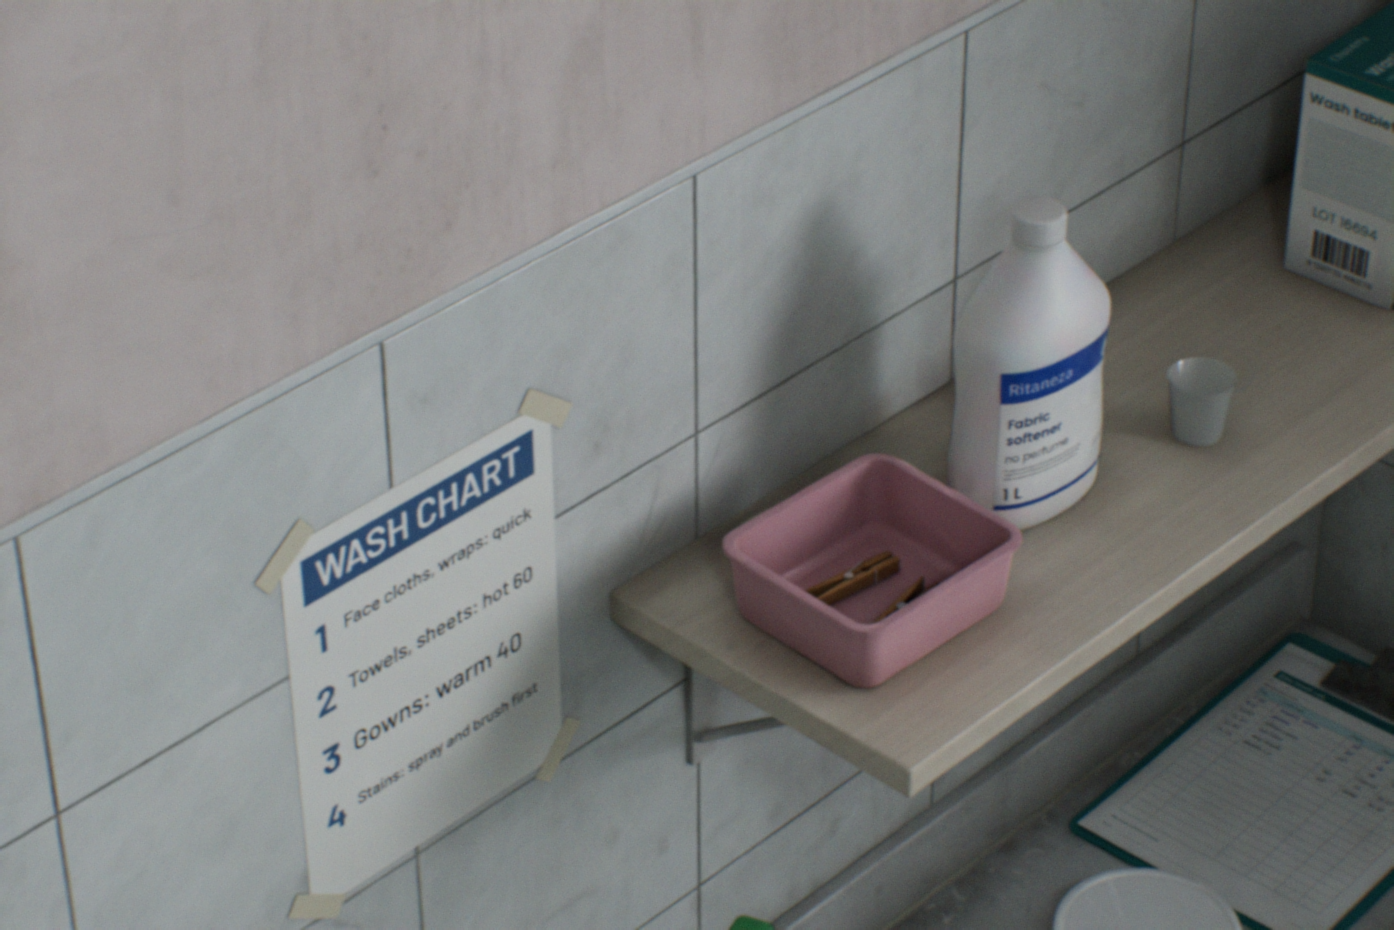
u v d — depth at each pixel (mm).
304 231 1814
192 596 1864
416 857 2113
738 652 2096
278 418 1856
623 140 1978
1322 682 2772
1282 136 2537
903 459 2262
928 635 2076
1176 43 2375
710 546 2185
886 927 2550
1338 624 2889
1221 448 2269
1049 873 2600
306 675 1961
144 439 1789
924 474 2153
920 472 2154
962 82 2204
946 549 2154
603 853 2262
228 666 1910
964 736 2034
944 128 2210
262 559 1894
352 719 2009
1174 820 2642
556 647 2129
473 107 1871
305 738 1984
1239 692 2768
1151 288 2431
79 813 1869
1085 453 2195
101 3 1646
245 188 1768
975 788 2574
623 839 2273
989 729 2053
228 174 1755
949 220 2258
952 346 2324
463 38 1843
